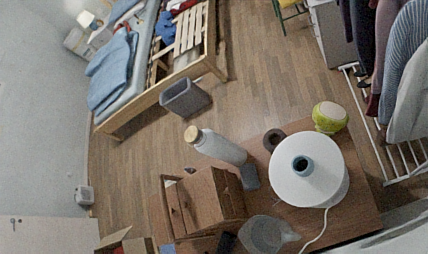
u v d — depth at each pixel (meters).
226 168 0.719
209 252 0.669
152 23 1.618
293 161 0.436
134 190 1.661
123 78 1.271
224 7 2.035
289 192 0.462
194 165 0.721
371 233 0.776
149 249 1.163
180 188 0.545
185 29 1.644
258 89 1.816
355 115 1.768
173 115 1.789
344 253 0.549
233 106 1.791
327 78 1.828
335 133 0.738
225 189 0.571
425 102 0.576
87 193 1.574
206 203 0.539
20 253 0.576
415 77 0.419
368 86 1.672
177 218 0.530
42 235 0.842
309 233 0.684
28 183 0.845
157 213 0.532
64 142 1.371
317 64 1.854
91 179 1.678
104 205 1.628
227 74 1.853
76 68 1.510
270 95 1.804
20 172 0.759
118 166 1.704
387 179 1.562
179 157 1.715
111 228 1.587
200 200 0.540
